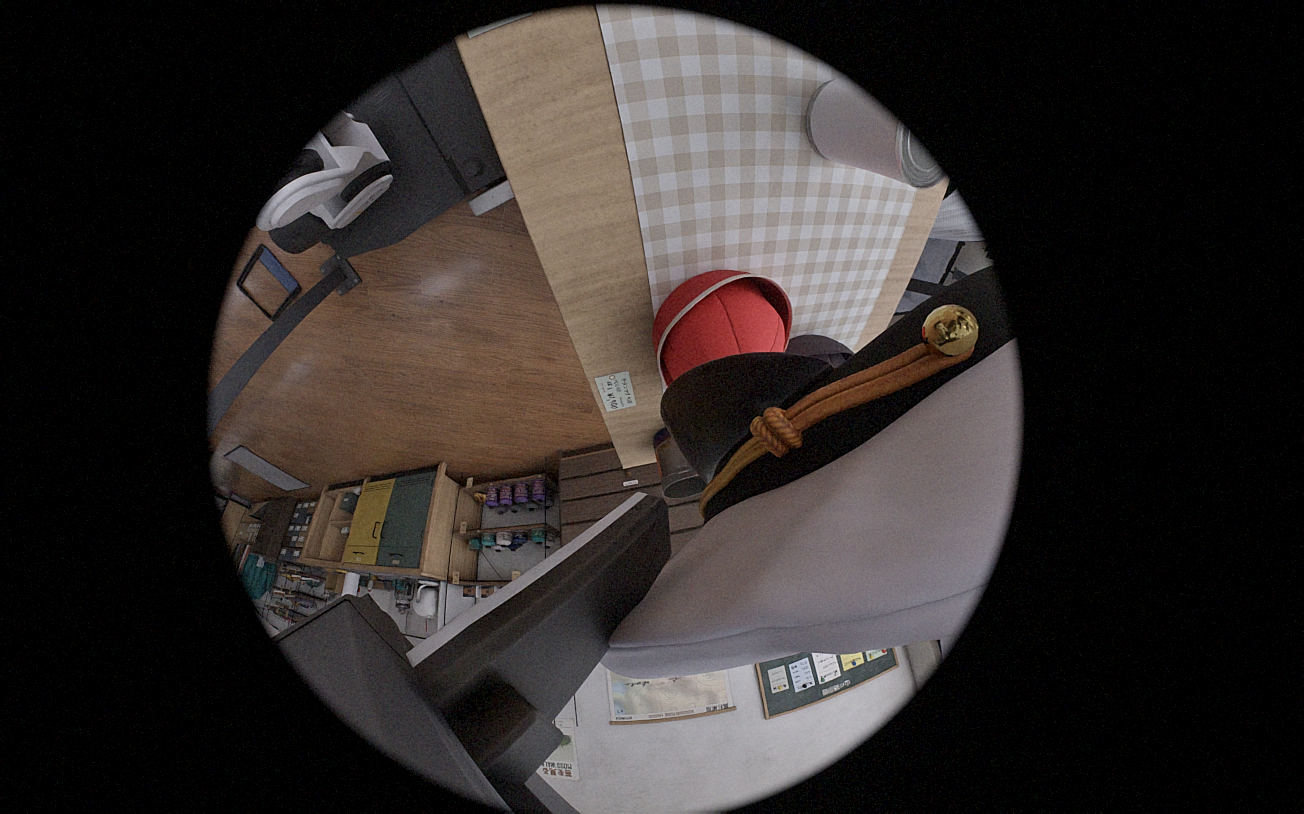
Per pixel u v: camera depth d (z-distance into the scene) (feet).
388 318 3.075
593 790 2.837
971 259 1.672
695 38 0.345
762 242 0.829
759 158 0.599
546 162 0.595
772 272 0.927
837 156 0.490
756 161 0.607
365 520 5.441
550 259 0.840
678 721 3.544
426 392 4.291
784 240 0.819
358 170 1.030
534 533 5.477
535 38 0.331
